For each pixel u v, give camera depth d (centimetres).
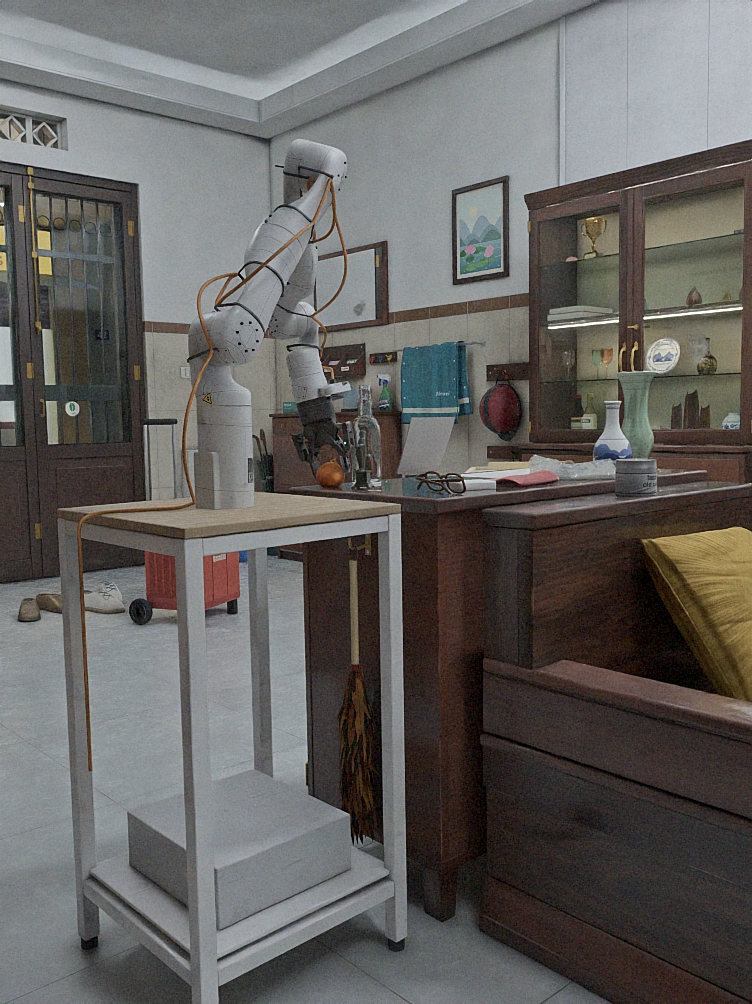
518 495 173.6
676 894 137.3
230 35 510.1
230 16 485.9
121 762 250.8
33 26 493.9
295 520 138.8
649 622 178.3
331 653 186.6
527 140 463.7
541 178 459.0
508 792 160.4
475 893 179.1
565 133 444.7
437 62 495.3
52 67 499.9
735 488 198.1
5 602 475.4
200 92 561.5
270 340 637.9
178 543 127.0
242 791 169.2
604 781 143.6
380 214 549.7
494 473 220.7
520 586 155.0
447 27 463.9
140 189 566.6
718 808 130.5
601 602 166.9
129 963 158.1
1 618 436.9
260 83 584.3
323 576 186.7
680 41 396.7
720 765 129.7
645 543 170.8
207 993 132.5
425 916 171.2
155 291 577.2
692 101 394.6
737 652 160.2
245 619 425.3
